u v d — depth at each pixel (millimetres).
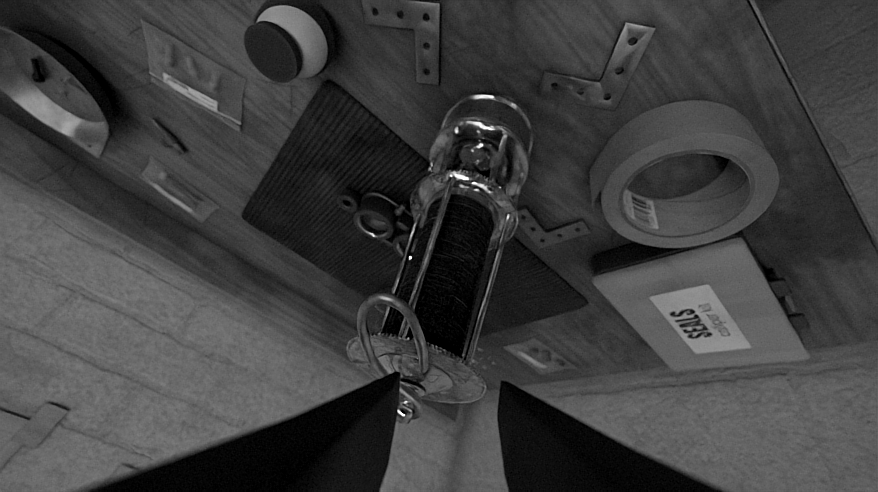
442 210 211
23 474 397
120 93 403
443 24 266
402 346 158
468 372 160
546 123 301
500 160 246
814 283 347
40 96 417
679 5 224
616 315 461
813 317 379
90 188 519
